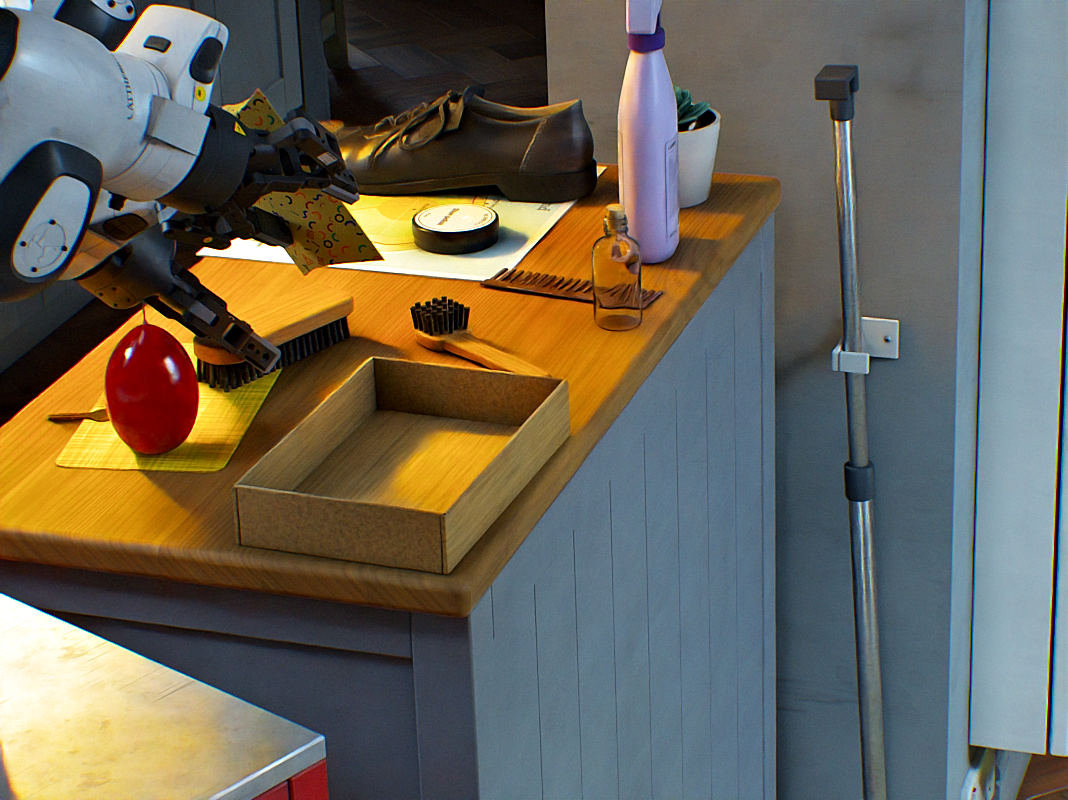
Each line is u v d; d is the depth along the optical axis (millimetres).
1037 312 2907
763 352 2758
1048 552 3005
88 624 2159
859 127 2772
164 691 1885
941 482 2890
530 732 2201
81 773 1795
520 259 2565
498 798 2138
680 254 2568
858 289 2782
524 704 2180
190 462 2207
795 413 2911
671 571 2533
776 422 2921
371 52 6128
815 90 2683
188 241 2089
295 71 5515
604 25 2814
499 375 2228
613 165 2785
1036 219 2869
